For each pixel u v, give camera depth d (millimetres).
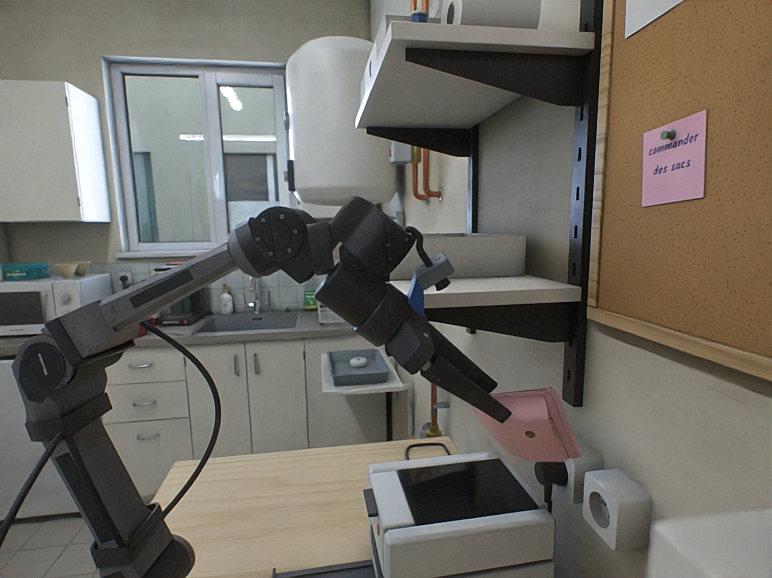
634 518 489
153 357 2123
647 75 456
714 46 379
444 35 504
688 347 414
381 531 580
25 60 2348
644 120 462
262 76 2611
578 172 579
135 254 2550
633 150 480
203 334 2158
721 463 402
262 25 2504
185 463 1015
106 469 496
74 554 1947
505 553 572
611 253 523
